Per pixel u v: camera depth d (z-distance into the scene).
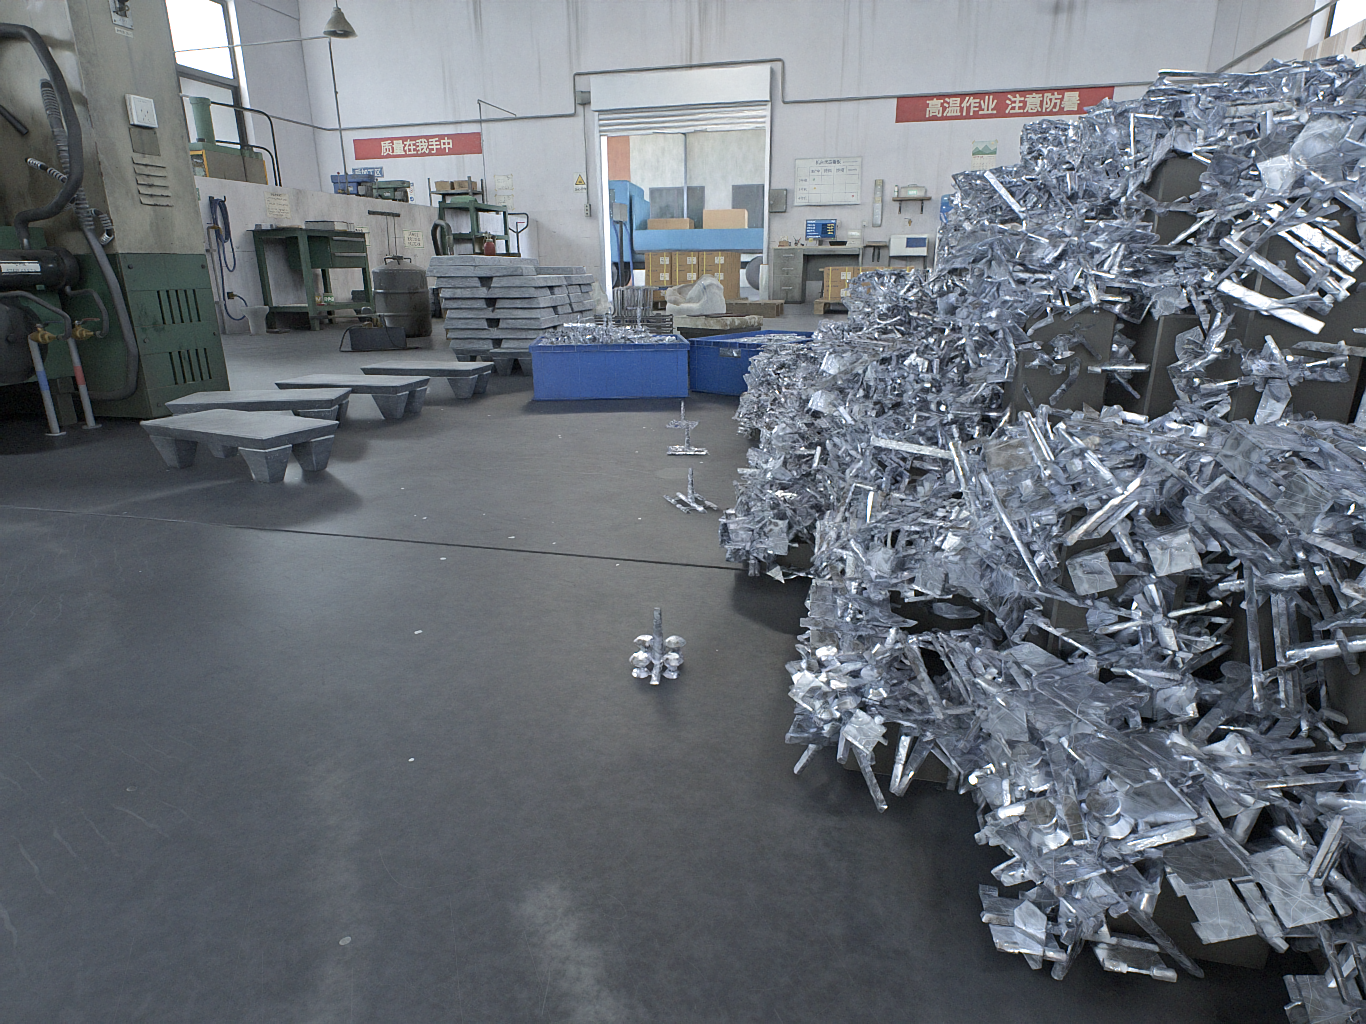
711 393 3.108
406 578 1.270
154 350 2.565
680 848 0.674
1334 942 0.476
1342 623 0.488
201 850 0.674
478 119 11.511
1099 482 0.623
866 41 10.054
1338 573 0.535
